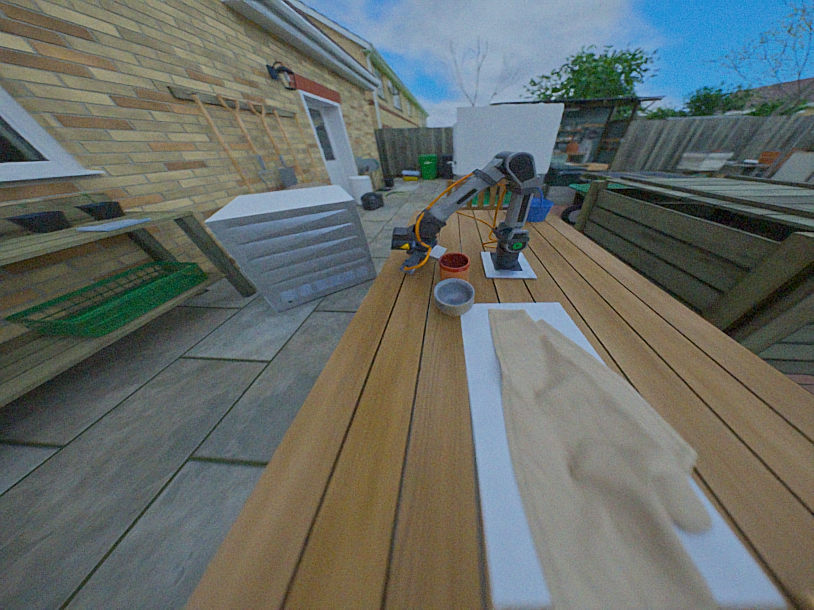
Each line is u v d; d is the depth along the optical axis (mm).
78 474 597
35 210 818
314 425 270
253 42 1738
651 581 169
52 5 866
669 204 1407
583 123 4906
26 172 835
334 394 303
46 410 747
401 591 168
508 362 333
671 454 219
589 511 200
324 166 2685
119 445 654
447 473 228
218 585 172
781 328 610
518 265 590
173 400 769
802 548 182
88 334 772
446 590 168
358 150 3654
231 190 1560
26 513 534
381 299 490
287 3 1837
